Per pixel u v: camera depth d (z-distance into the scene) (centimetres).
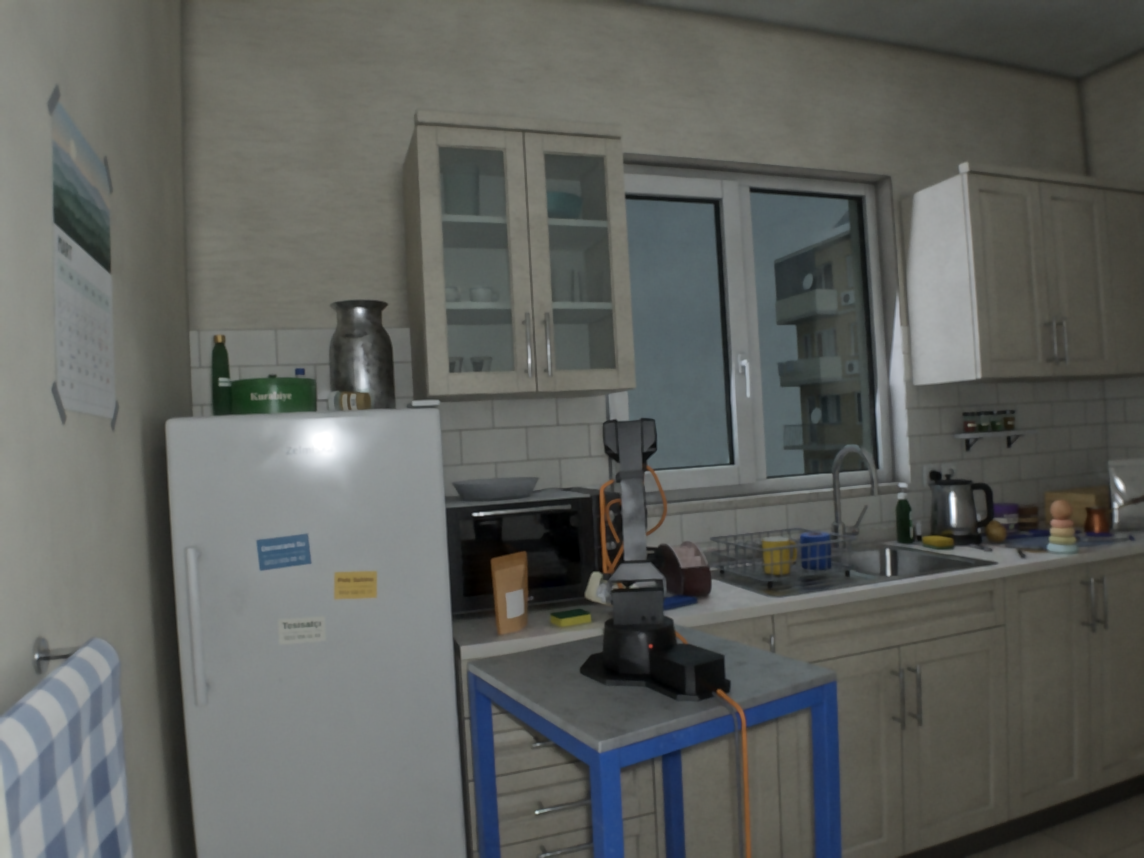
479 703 140.4
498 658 144.3
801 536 218.1
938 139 285.4
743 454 262.4
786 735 191.4
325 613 151.4
